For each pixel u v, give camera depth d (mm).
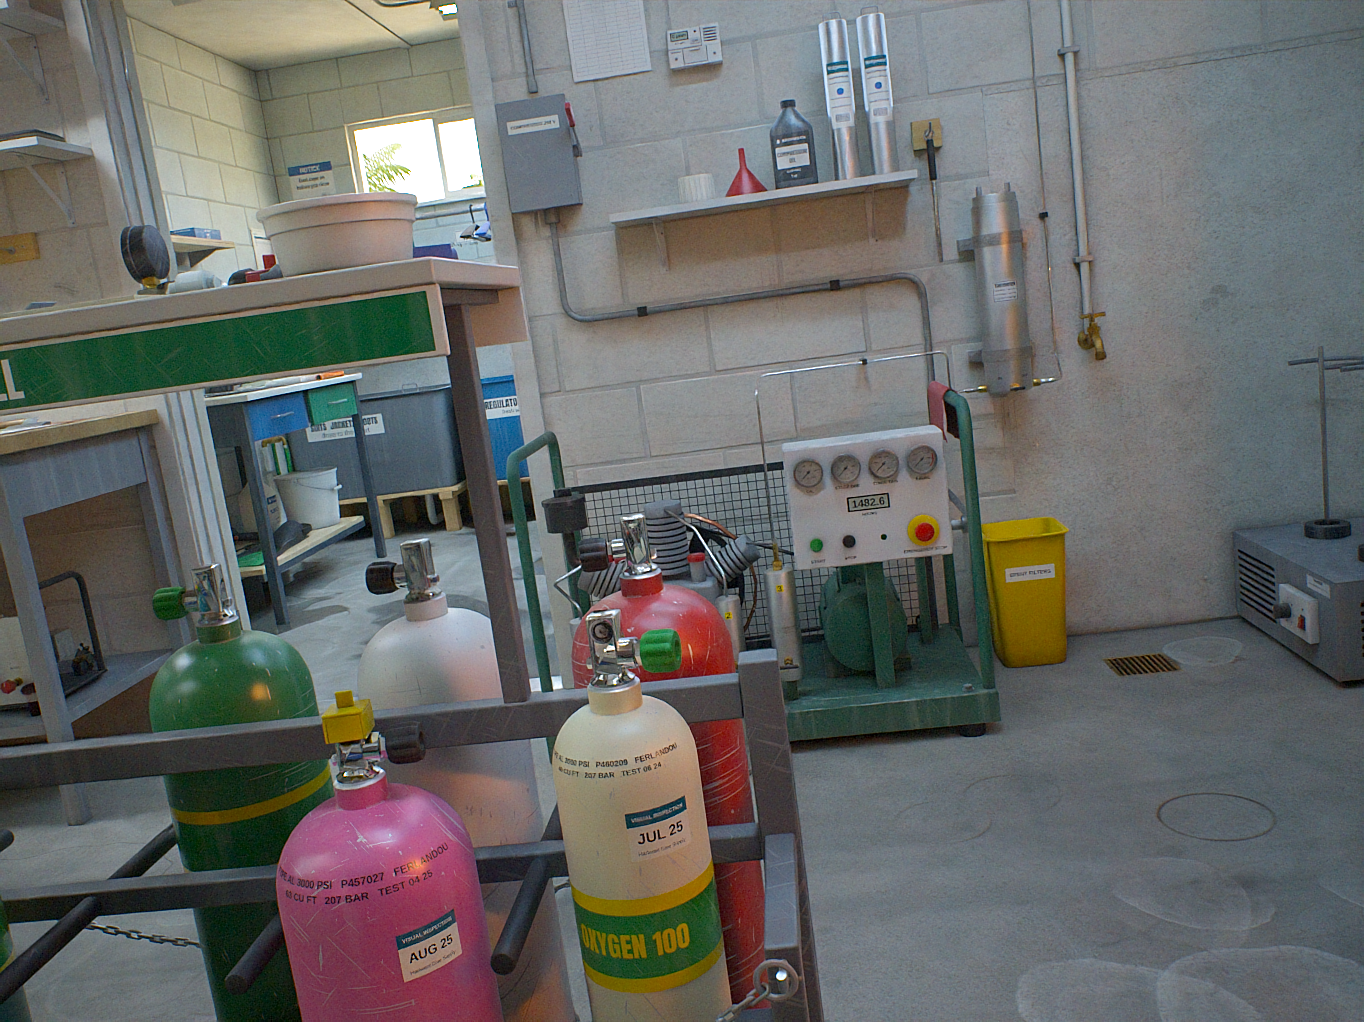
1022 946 1731
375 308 975
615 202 3010
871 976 1708
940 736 2560
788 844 1165
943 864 2004
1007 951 1724
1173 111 2853
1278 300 2913
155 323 996
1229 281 2914
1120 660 2897
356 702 1091
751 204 2874
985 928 1792
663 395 3091
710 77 2934
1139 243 2916
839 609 2640
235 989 1071
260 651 1341
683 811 1027
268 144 6554
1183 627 3060
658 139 2973
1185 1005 1547
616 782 1001
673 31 2884
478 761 1290
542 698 1199
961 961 1715
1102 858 1951
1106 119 2869
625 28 2923
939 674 2659
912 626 2980
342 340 983
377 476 6193
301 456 6203
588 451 3137
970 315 2986
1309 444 2970
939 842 2083
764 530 3136
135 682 3078
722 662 1279
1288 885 1795
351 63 6428
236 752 1230
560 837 1277
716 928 1070
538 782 2612
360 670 1313
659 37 2925
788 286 3013
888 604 2628
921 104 2902
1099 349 2862
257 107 6457
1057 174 2903
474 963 1088
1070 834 2047
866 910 1890
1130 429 3002
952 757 2440
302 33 5853
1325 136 2834
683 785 1027
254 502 4464
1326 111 2823
